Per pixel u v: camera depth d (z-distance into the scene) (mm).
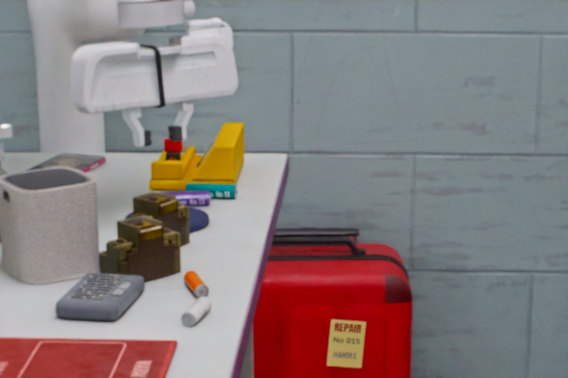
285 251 2654
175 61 1687
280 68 2669
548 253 2747
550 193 2713
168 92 1685
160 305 1453
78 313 1404
